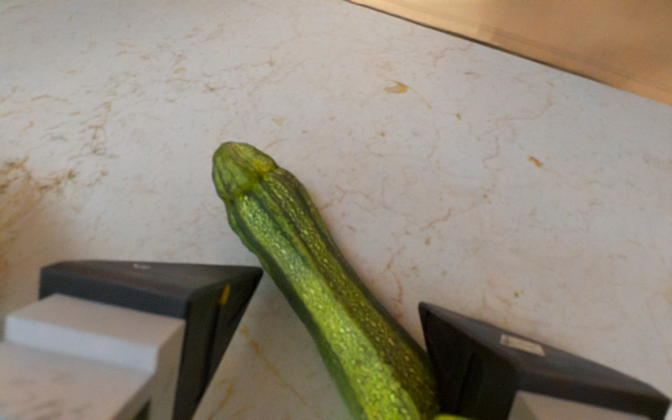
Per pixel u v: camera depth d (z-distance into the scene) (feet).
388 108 0.622
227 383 0.360
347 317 0.314
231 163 0.368
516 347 0.206
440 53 0.730
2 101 0.607
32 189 0.498
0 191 0.494
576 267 0.448
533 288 0.429
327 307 0.328
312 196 0.503
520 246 0.464
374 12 0.826
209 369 0.237
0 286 0.414
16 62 0.674
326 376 0.366
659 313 0.415
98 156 0.538
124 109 0.602
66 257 0.438
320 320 0.324
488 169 0.543
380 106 0.625
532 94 0.656
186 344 0.180
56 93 0.623
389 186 0.518
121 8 0.806
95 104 0.608
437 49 0.739
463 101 0.639
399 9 0.809
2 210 0.476
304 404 0.350
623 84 0.666
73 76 0.653
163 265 0.244
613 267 0.449
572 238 0.473
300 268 0.351
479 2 0.710
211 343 0.234
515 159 0.557
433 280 0.432
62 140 0.556
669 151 0.576
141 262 0.236
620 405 0.174
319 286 0.338
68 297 0.173
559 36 0.673
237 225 0.384
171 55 0.701
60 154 0.538
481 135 0.587
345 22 0.795
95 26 0.757
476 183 0.525
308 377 0.365
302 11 0.820
